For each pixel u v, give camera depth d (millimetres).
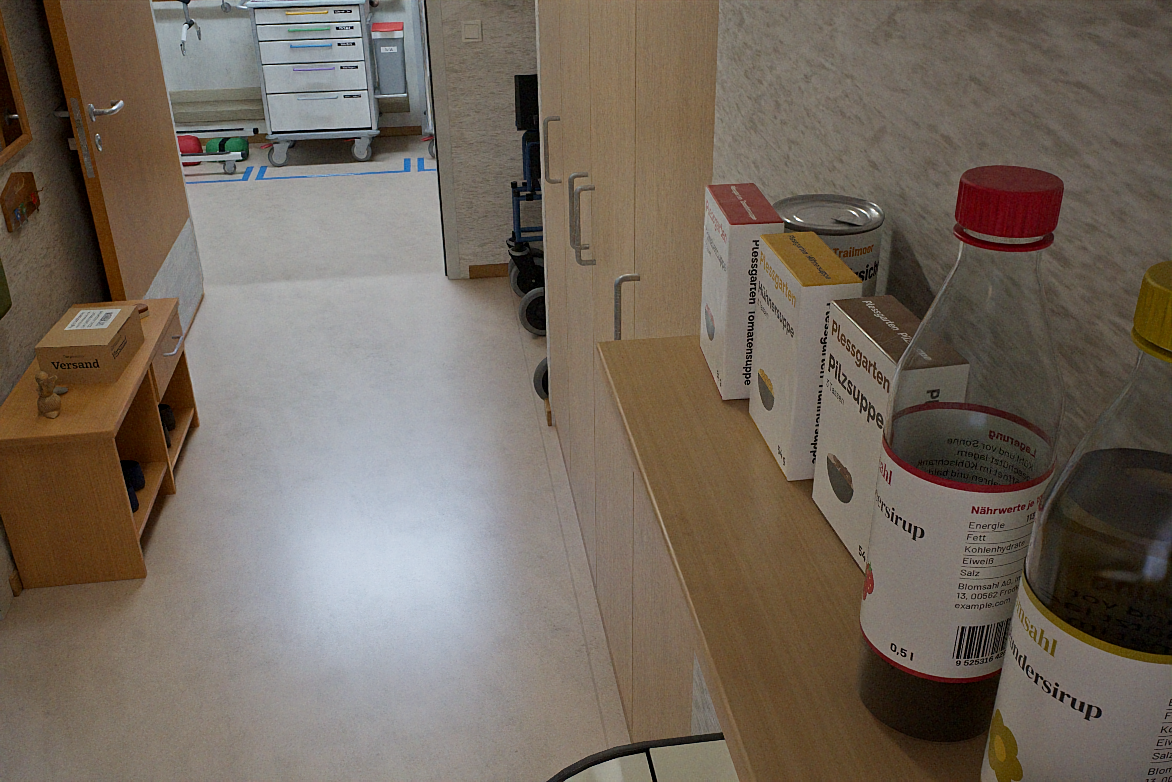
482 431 3642
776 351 649
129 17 3876
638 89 1665
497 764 2353
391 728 2451
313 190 6080
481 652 2671
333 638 2726
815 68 886
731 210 707
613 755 1038
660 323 1636
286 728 2456
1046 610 339
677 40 1378
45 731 2459
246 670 2627
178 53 6712
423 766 2351
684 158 1391
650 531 1870
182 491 3341
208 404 3842
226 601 2863
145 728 2463
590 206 2305
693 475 659
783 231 690
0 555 2831
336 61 6502
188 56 6727
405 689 2561
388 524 3166
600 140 2092
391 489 3332
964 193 381
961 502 406
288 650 2689
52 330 3014
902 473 419
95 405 2858
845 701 488
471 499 3276
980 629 432
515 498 3277
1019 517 410
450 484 3352
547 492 3304
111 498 2834
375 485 3354
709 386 762
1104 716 334
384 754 2383
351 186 6136
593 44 2085
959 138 651
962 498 405
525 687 2561
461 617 2790
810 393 624
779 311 637
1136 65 482
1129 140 491
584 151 2332
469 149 4612
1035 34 561
